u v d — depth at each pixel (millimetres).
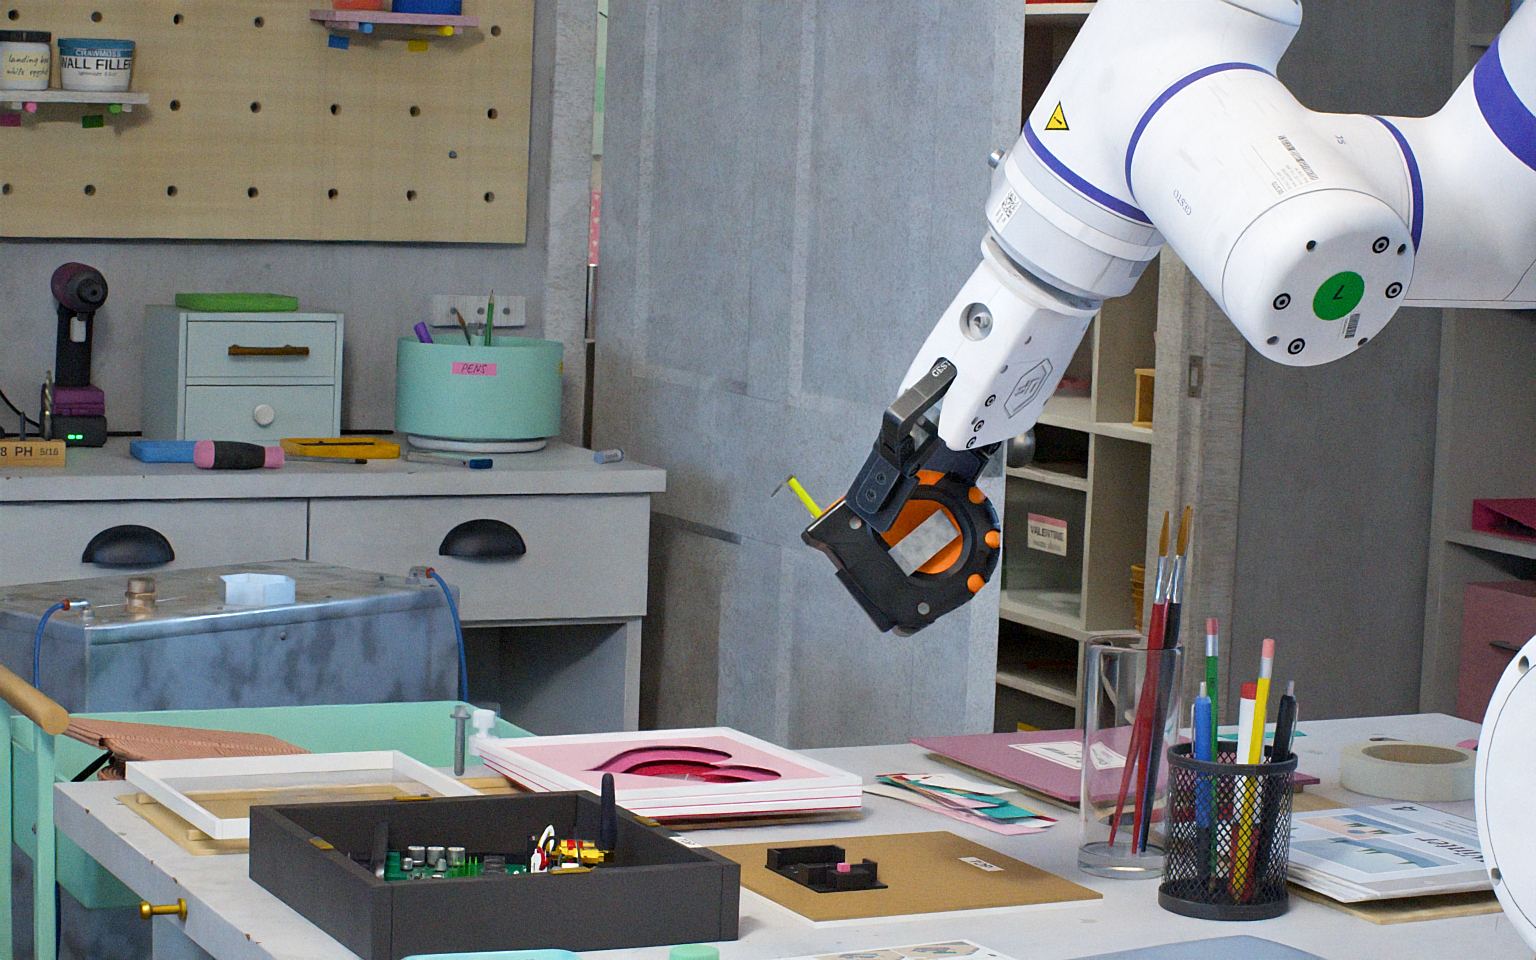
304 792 2279
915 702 3592
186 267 4030
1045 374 1904
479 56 4126
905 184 3598
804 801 2297
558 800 2149
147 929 2929
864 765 2539
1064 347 1898
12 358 3947
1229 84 1734
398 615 3131
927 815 2361
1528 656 1421
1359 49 4747
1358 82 4753
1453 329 4810
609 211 4227
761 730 3898
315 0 4024
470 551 3745
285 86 4020
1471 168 1734
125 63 3845
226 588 3012
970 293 1854
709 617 4014
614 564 3851
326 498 3688
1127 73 1769
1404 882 2092
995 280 1846
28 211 3897
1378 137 1731
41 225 3906
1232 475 4711
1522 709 1424
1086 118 1794
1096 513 5708
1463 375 4824
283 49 4014
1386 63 4771
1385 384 4832
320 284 4109
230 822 2123
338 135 4058
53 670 2882
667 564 4109
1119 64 1776
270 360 3899
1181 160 1721
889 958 1942
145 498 3578
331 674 3073
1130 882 2167
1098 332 5672
